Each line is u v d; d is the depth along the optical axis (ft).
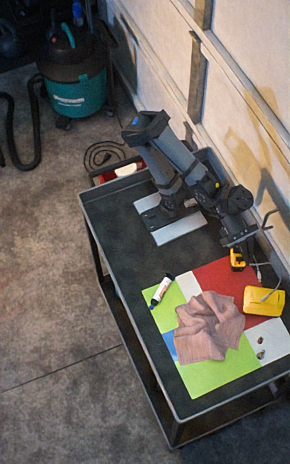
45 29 11.099
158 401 6.845
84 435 7.129
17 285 8.232
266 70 4.975
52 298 8.126
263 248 5.474
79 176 9.216
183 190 5.250
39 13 11.072
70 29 8.567
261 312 5.013
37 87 10.270
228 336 4.981
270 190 5.913
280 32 4.473
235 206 4.627
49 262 8.422
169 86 7.540
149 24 7.624
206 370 4.873
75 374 7.552
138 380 7.507
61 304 8.077
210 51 5.768
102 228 5.614
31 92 9.022
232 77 5.506
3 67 10.546
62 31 8.544
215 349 4.863
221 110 6.375
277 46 4.614
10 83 10.342
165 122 4.593
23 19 10.986
